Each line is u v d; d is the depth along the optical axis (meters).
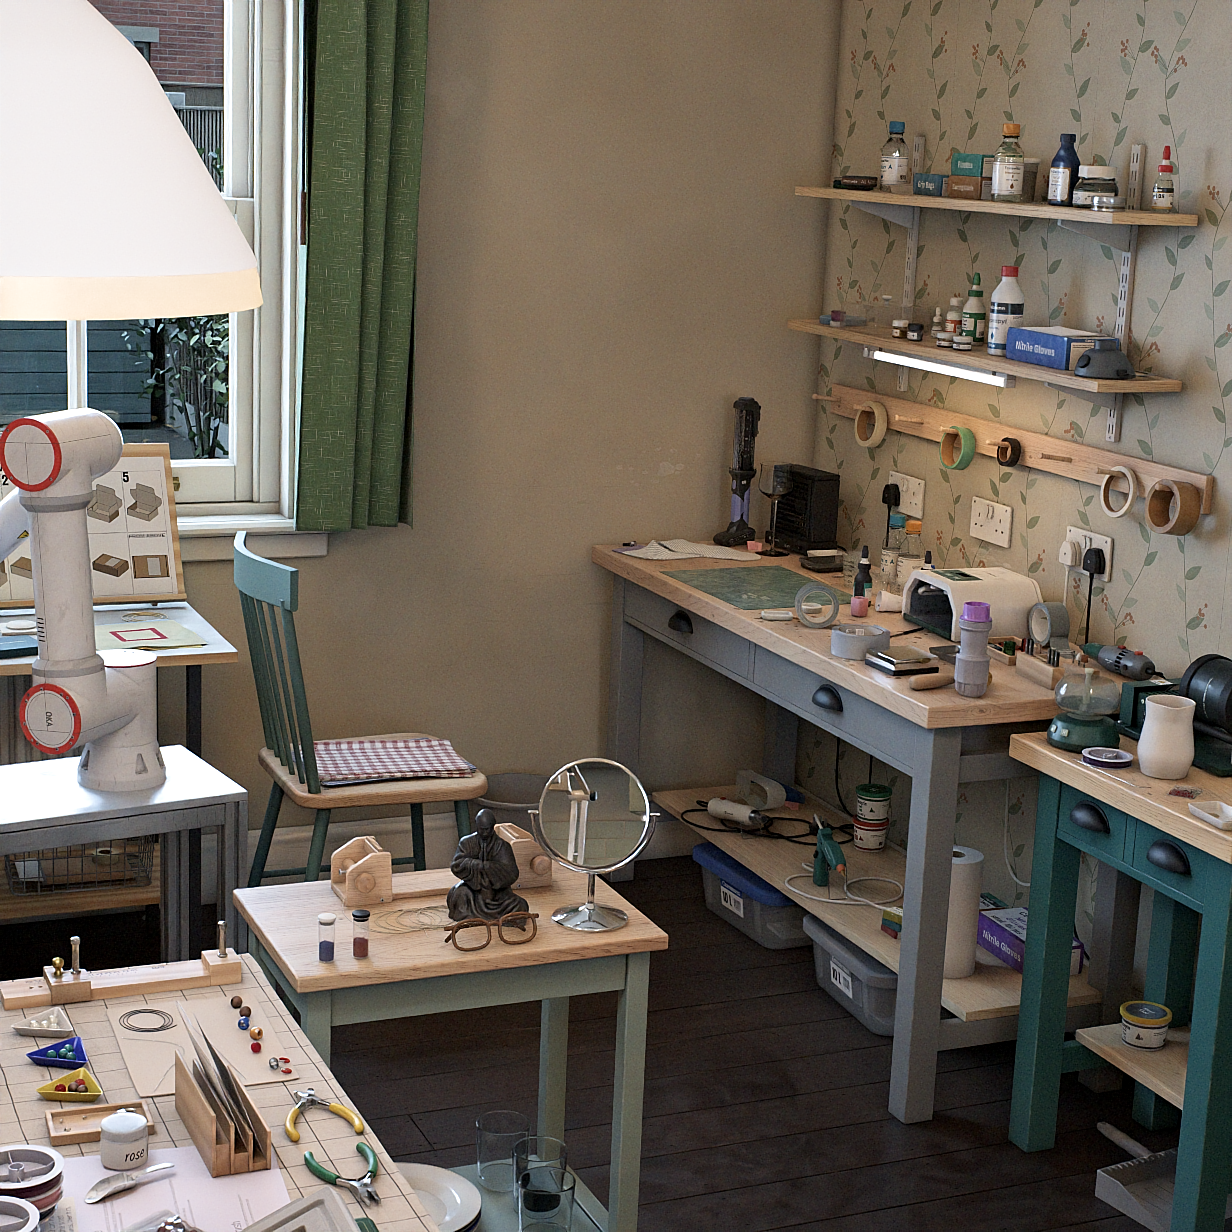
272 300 4.800
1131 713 3.813
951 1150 3.886
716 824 5.018
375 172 4.561
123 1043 2.376
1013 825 4.608
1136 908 4.087
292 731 4.301
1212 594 3.975
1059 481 4.396
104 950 4.645
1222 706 3.604
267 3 4.659
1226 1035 3.395
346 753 4.509
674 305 5.103
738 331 5.184
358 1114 2.235
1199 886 3.410
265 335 4.811
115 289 0.926
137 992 2.513
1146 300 4.111
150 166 0.959
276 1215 1.920
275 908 2.954
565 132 4.907
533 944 2.863
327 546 4.881
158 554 4.470
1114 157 4.180
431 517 4.976
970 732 3.907
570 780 2.926
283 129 4.718
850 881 4.654
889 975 4.316
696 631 4.698
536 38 4.833
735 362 5.198
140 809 3.574
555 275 4.970
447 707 5.093
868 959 4.406
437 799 4.345
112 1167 2.092
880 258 4.998
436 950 2.828
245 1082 2.293
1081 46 4.259
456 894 2.935
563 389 5.038
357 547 4.921
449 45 4.759
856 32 5.048
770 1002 4.518
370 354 4.638
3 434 3.428
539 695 5.181
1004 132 4.231
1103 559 4.252
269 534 4.799
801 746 5.465
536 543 5.094
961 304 4.583
